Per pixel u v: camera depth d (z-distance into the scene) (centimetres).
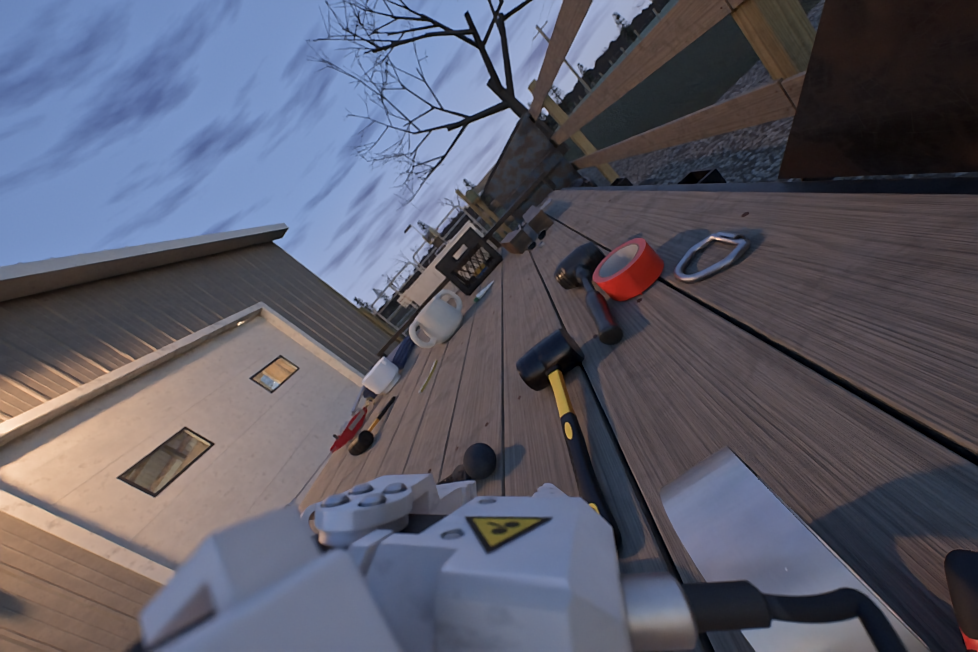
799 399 24.9
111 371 310.3
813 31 90.5
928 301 22.9
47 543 220.7
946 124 28.2
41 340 291.4
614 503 30.8
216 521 300.3
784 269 34.0
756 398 27.4
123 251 370.6
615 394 40.8
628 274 50.2
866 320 25.1
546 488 12.0
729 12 93.8
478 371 87.5
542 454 43.8
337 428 459.8
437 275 260.5
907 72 27.5
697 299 42.5
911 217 27.7
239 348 439.5
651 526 27.5
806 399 24.5
